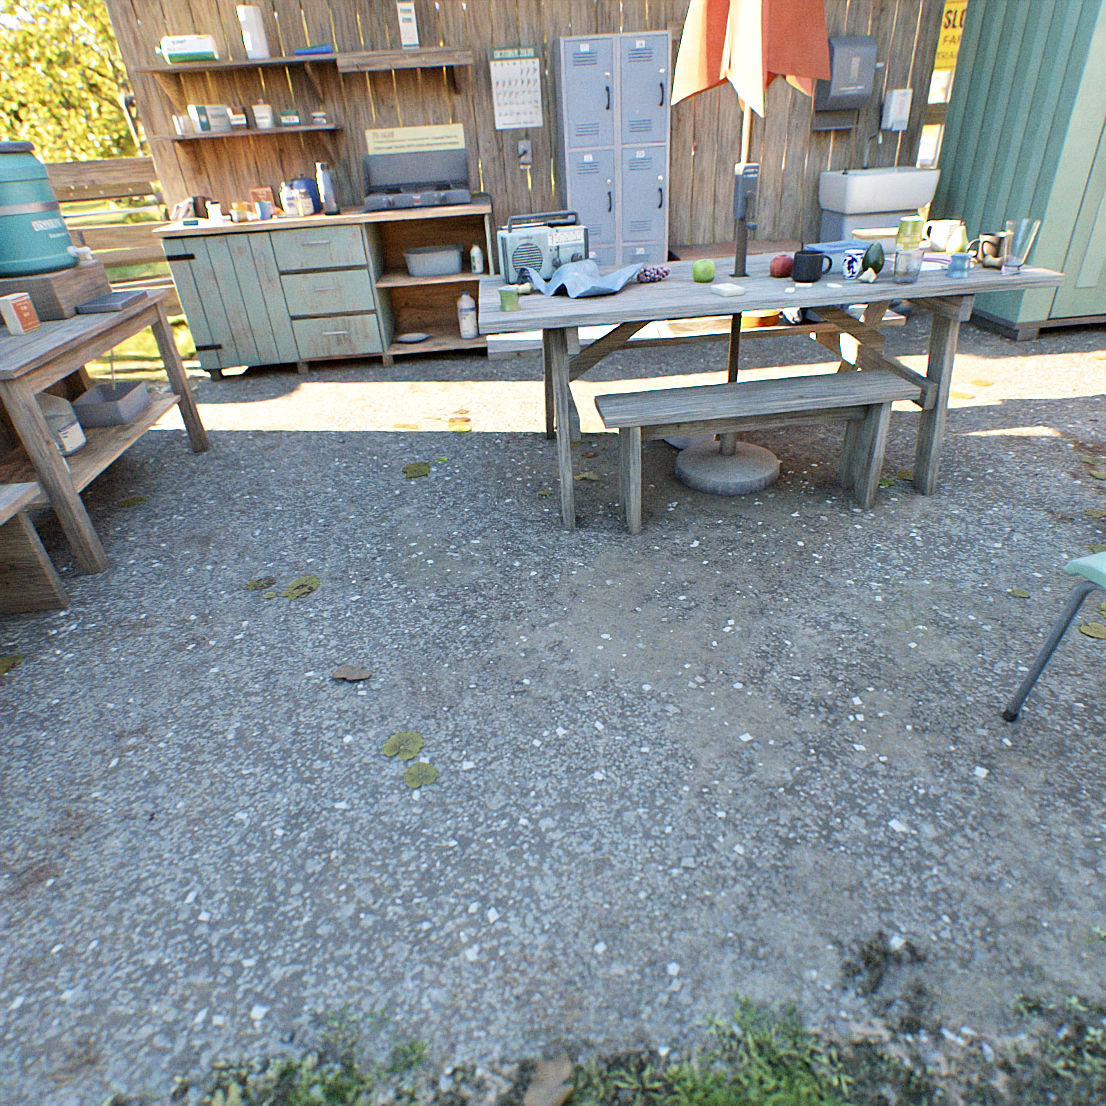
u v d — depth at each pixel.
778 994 1.170
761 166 4.573
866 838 1.407
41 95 8.640
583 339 3.078
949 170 4.487
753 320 3.069
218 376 4.360
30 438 2.204
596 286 2.242
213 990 1.229
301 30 4.004
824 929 1.257
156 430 3.678
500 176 4.461
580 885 1.357
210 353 4.248
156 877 1.426
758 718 1.700
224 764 1.674
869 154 4.586
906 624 1.969
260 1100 1.083
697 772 1.572
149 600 2.300
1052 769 1.523
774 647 1.919
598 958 1.237
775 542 2.379
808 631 1.968
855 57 4.128
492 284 2.588
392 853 1.441
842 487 2.685
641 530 2.500
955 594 2.074
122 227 4.664
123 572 2.462
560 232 2.501
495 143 4.367
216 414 3.839
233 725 1.784
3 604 2.264
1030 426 3.070
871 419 2.424
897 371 2.635
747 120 2.219
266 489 2.978
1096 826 1.400
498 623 2.083
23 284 2.578
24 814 1.582
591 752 1.639
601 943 1.258
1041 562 2.188
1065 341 4.059
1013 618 1.964
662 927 1.277
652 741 1.657
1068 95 3.532
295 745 1.713
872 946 1.227
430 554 2.444
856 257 2.259
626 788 1.546
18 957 1.300
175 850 1.478
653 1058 1.101
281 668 1.965
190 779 1.641
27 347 2.300
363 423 3.587
